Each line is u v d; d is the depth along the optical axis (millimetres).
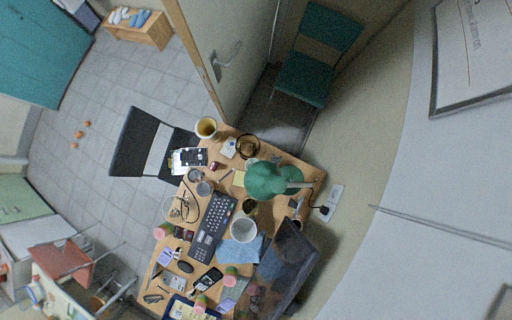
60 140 1567
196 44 375
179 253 739
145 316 1439
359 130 651
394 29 555
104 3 1264
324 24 817
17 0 535
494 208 119
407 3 466
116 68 1595
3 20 521
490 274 92
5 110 1063
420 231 238
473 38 174
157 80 1583
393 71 510
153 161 1550
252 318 403
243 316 466
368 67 749
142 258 1512
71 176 1548
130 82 1585
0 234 714
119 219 1528
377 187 422
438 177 241
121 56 1602
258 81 1575
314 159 1074
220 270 785
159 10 1272
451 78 240
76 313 760
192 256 775
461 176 191
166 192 1538
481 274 103
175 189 1539
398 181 352
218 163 786
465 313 97
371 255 332
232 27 506
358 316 262
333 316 323
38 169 1555
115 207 1534
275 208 796
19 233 887
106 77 1592
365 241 375
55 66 1264
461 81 212
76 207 1534
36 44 932
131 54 1601
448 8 238
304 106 1564
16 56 797
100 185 1543
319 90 1103
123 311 1347
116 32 1514
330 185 717
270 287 423
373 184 445
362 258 354
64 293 794
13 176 1313
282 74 1108
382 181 411
